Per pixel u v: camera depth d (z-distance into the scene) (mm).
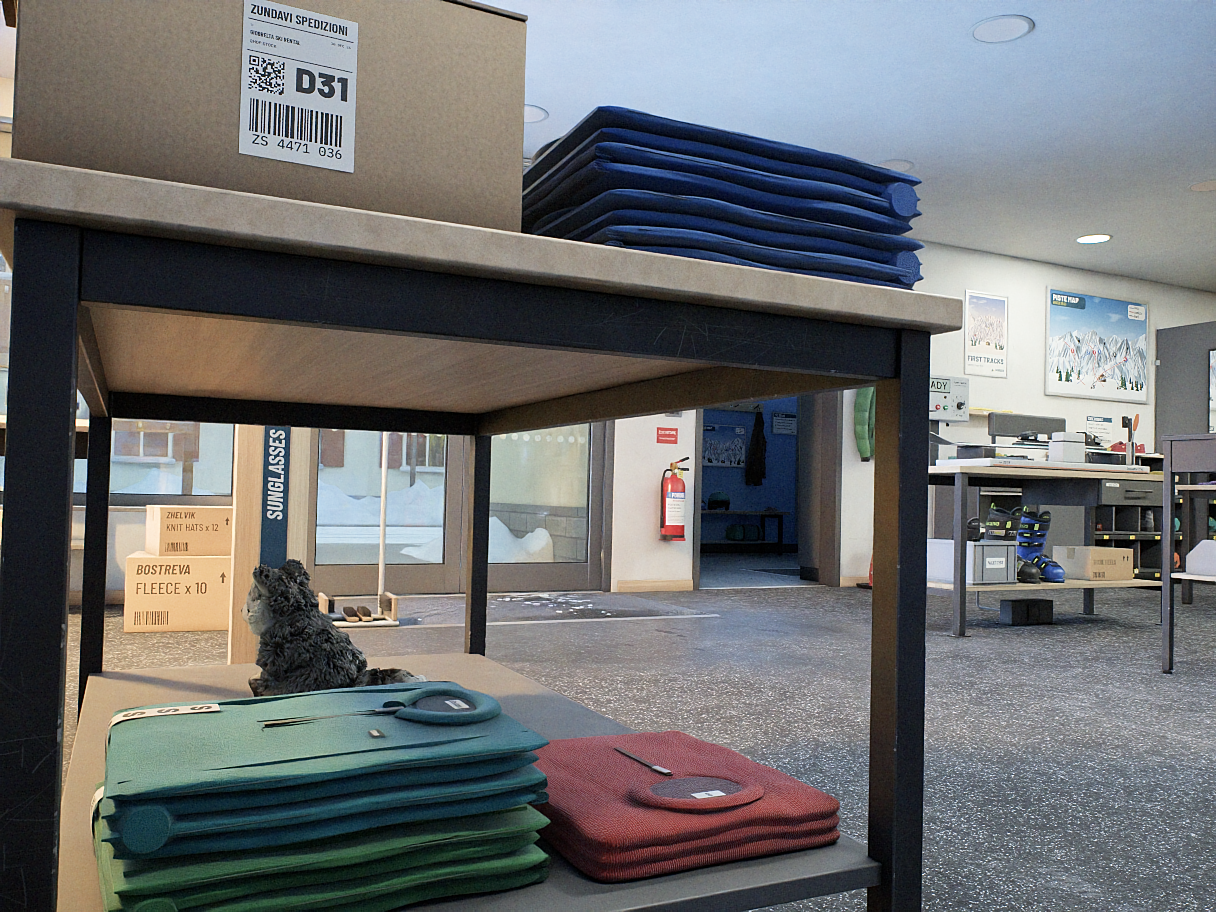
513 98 736
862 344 866
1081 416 7785
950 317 877
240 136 644
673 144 798
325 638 1470
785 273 800
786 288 799
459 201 715
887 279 890
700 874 842
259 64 650
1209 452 3409
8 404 578
